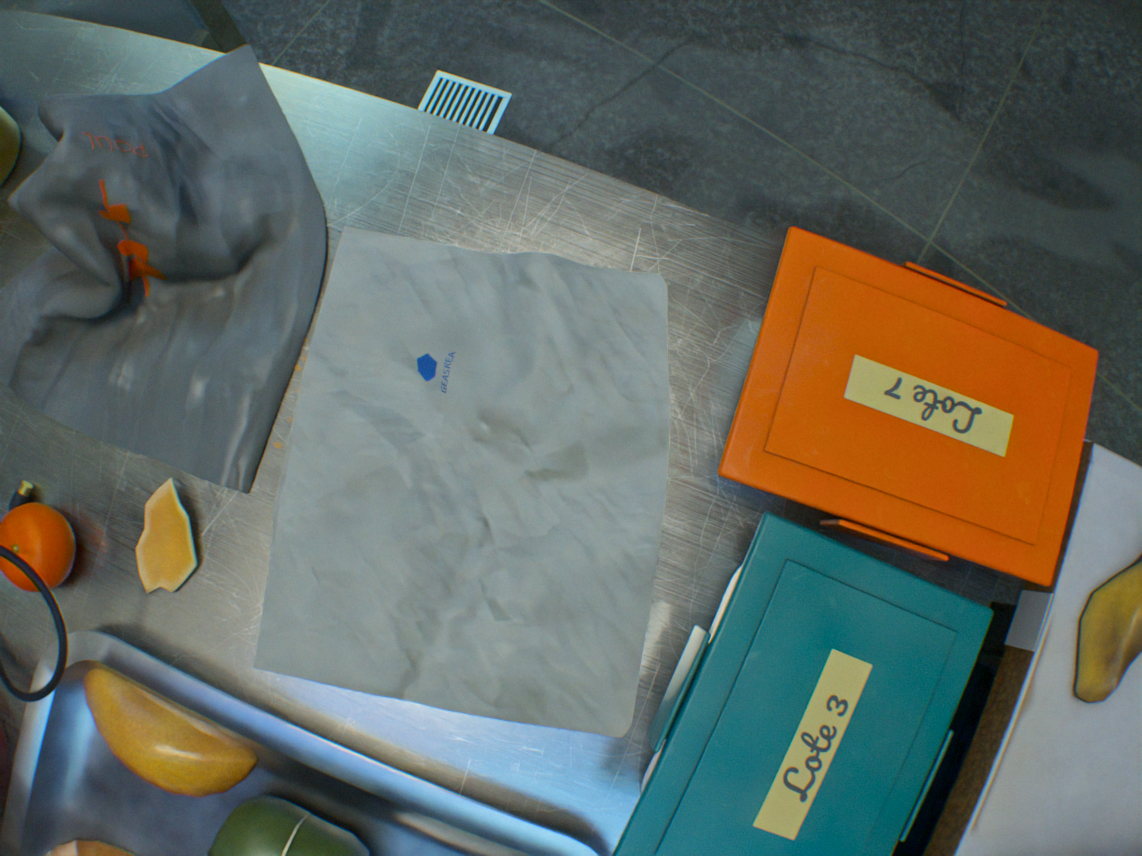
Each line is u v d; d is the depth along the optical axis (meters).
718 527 0.425
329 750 0.388
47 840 0.391
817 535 0.354
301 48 1.392
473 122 1.367
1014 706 0.394
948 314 0.368
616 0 1.403
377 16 1.400
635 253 0.445
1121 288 1.333
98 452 0.430
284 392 0.435
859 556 0.353
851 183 1.355
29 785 0.383
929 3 1.411
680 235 0.446
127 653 0.394
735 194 1.351
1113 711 0.390
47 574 0.392
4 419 0.433
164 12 1.410
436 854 0.398
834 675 0.344
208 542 0.424
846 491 0.357
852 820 0.335
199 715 0.392
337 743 0.410
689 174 1.356
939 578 0.421
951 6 1.411
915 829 0.618
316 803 0.402
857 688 0.343
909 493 0.355
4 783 0.393
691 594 0.421
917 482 0.355
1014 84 1.388
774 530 0.354
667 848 0.334
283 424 0.433
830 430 0.359
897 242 1.341
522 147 0.453
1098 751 0.387
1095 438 1.295
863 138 1.367
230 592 0.420
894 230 1.344
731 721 0.342
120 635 0.417
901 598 0.350
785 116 1.371
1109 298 1.330
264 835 0.356
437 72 1.378
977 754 0.408
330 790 0.399
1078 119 1.381
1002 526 0.353
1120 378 1.310
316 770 0.388
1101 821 0.381
